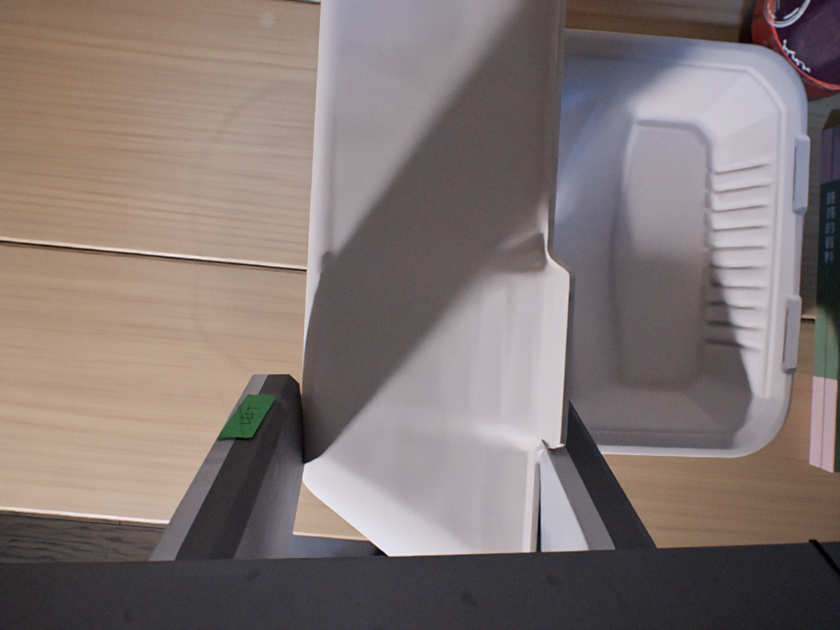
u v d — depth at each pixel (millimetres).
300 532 355
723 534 366
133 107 346
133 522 1091
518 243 97
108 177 346
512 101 98
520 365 94
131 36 345
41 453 348
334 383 112
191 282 350
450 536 102
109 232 347
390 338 107
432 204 104
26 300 346
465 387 101
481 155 100
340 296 112
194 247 349
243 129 349
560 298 86
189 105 348
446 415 103
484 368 99
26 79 343
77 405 348
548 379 88
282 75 350
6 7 342
